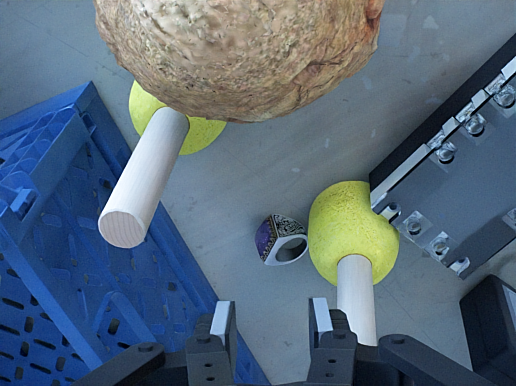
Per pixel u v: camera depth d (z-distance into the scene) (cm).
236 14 21.0
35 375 48.3
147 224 24.5
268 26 21.5
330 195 36.7
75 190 31.9
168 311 37.0
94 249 31.3
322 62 23.4
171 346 45.0
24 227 26.7
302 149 37.0
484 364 35.6
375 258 34.3
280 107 25.0
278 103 24.7
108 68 35.5
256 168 37.9
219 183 38.7
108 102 36.6
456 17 32.1
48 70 35.8
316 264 35.6
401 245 39.8
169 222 39.8
